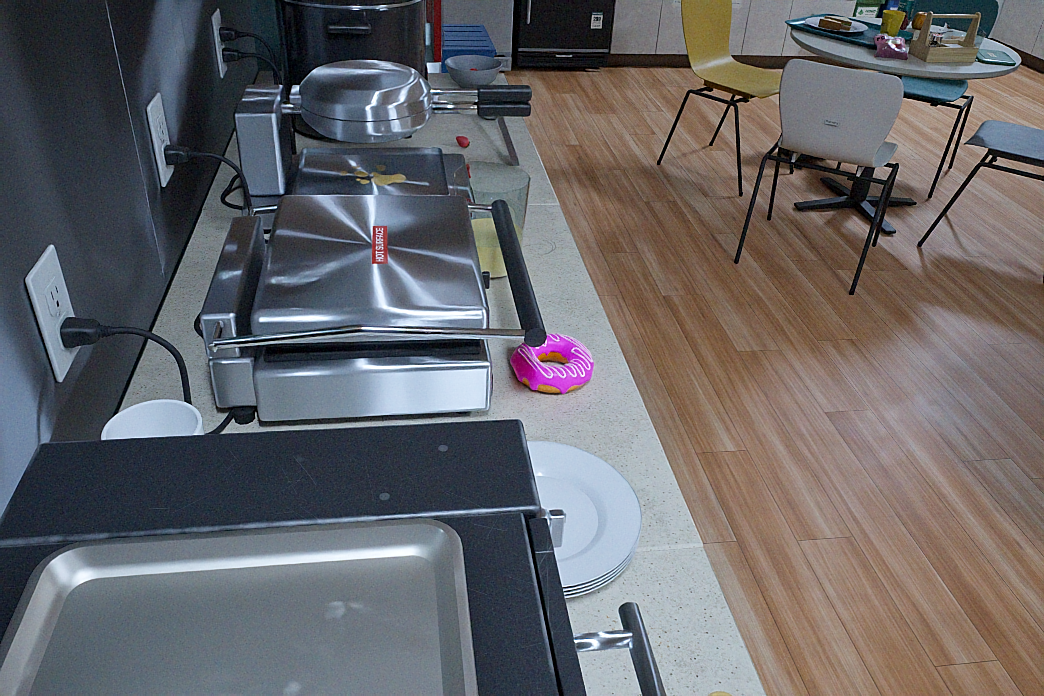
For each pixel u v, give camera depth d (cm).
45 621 41.8
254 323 87.1
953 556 209.5
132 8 109.1
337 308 88.4
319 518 49.1
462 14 513.9
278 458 53.2
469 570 46.4
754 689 70.6
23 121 75.7
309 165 147.2
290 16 158.6
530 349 105.5
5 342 70.6
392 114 129.1
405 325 88.9
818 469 234.4
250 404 96.0
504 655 41.9
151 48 117.1
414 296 91.2
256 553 45.9
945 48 320.9
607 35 543.1
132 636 41.6
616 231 355.3
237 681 39.8
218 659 40.8
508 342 112.9
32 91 77.8
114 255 98.6
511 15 518.3
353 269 95.4
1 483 69.0
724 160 431.5
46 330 77.6
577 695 40.7
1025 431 253.6
